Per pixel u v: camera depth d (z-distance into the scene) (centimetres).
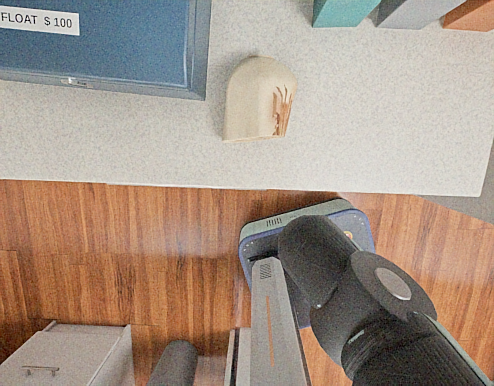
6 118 31.6
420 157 31.0
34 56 21.5
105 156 32.2
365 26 28.2
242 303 138.3
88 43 20.9
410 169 31.4
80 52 21.1
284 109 25.0
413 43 28.4
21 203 129.8
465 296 133.4
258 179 32.2
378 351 5.5
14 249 135.5
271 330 64.2
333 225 8.5
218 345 144.5
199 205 127.2
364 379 5.5
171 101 30.5
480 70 28.8
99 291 139.4
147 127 31.3
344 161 31.4
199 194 126.0
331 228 8.2
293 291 106.7
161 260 134.3
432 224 125.6
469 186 31.6
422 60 28.7
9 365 113.9
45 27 20.7
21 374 110.0
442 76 29.0
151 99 30.5
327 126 30.6
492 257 128.3
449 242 127.3
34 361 116.3
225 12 28.3
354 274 6.5
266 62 24.2
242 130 25.5
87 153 32.2
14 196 129.1
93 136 31.7
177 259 133.9
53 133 31.8
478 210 47.6
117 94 30.5
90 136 31.7
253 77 23.8
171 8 20.2
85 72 22.0
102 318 143.0
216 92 30.2
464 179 31.4
